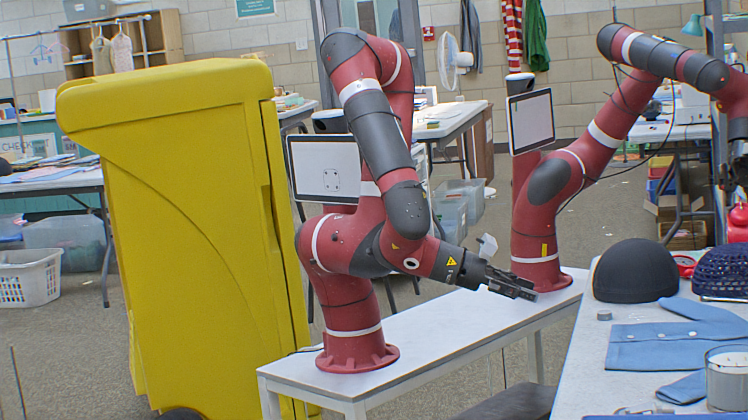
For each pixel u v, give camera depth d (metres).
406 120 2.211
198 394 3.396
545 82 9.201
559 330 4.334
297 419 3.474
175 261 3.303
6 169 5.855
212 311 3.364
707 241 5.488
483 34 9.265
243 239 3.337
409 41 9.635
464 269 2.051
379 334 2.452
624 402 1.655
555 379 3.787
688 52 2.408
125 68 5.937
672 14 8.742
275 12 9.788
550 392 3.011
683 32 6.229
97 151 3.158
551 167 2.809
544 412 2.871
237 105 3.261
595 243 5.737
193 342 3.363
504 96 9.337
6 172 5.851
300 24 9.746
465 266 2.051
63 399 4.167
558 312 2.757
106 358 4.661
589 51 9.024
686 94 4.697
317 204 7.946
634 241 2.205
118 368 4.498
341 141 2.330
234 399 3.434
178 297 3.324
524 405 2.939
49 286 5.820
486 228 6.437
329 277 2.382
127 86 3.138
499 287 2.023
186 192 3.259
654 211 5.705
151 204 3.251
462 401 3.686
